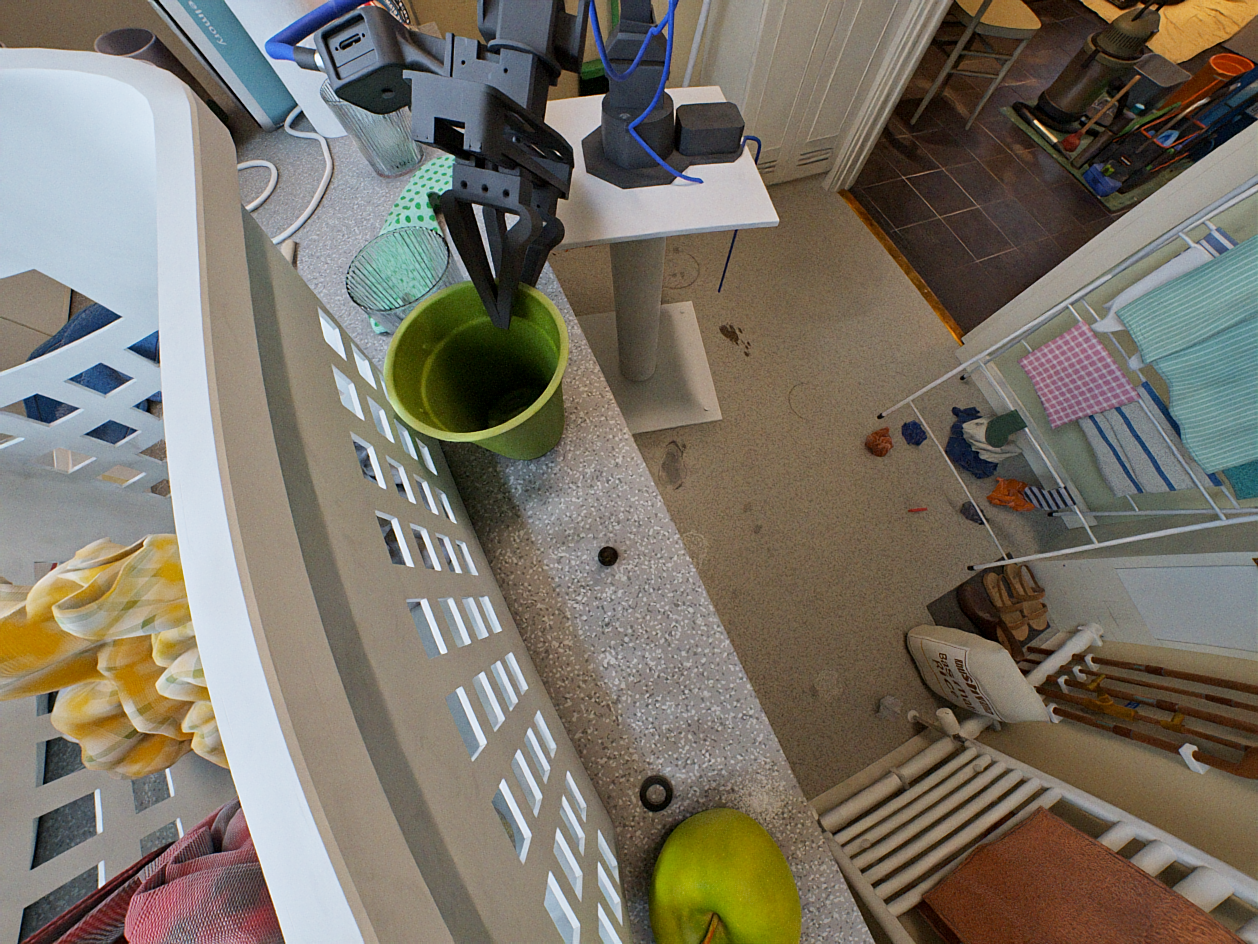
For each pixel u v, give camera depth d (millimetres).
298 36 164
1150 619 843
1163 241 579
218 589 57
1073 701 815
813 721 1051
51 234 122
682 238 1506
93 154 113
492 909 86
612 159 585
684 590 284
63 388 161
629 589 284
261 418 79
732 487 1233
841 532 1198
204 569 58
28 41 386
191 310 73
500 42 149
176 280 75
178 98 95
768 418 1298
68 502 202
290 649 60
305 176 404
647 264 798
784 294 1438
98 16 386
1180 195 679
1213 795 524
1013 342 1039
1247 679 655
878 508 1220
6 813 151
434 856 79
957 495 1236
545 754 192
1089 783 639
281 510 73
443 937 54
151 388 186
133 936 103
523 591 282
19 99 101
